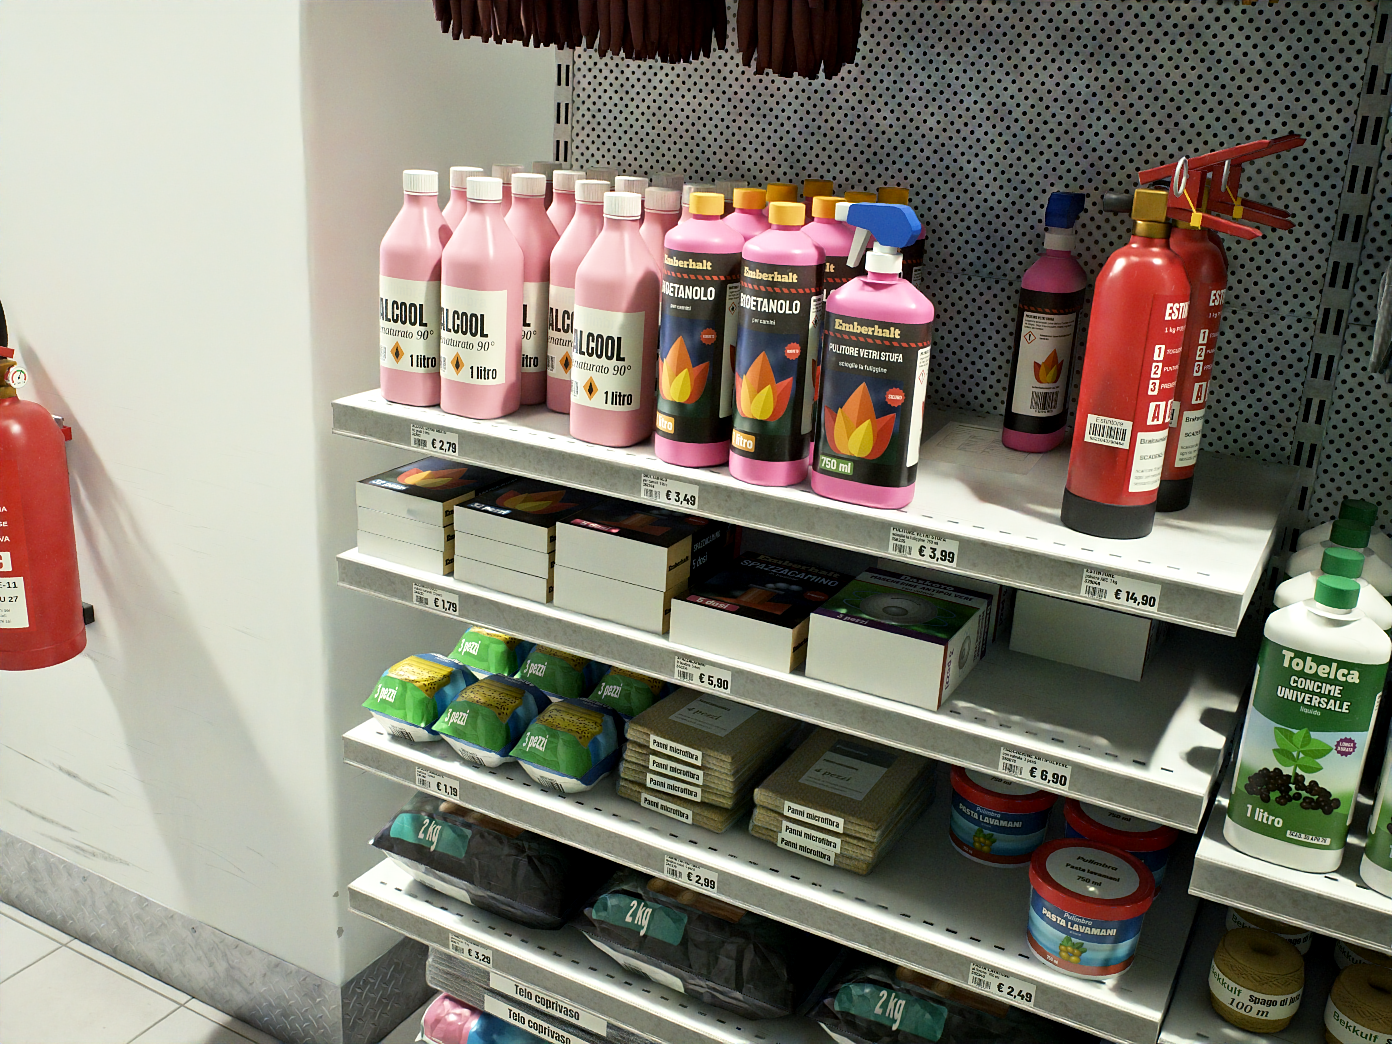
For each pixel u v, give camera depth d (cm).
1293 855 118.8
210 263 185.9
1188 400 129.6
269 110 173.9
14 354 211.4
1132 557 120.2
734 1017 157.2
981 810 148.4
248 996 224.3
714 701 163.6
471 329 149.1
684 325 134.5
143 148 186.5
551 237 155.8
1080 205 147.9
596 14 145.9
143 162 187.1
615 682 172.9
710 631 141.4
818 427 130.7
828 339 127.6
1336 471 150.6
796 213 128.1
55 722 231.5
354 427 156.6
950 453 149.4
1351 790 116.2
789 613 140.5
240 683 205.3
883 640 132.6
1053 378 148.2
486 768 164.6
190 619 207.2
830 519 130.0
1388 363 125.6
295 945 215.3
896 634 131.7
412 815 174.8
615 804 158.4
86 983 234.2
